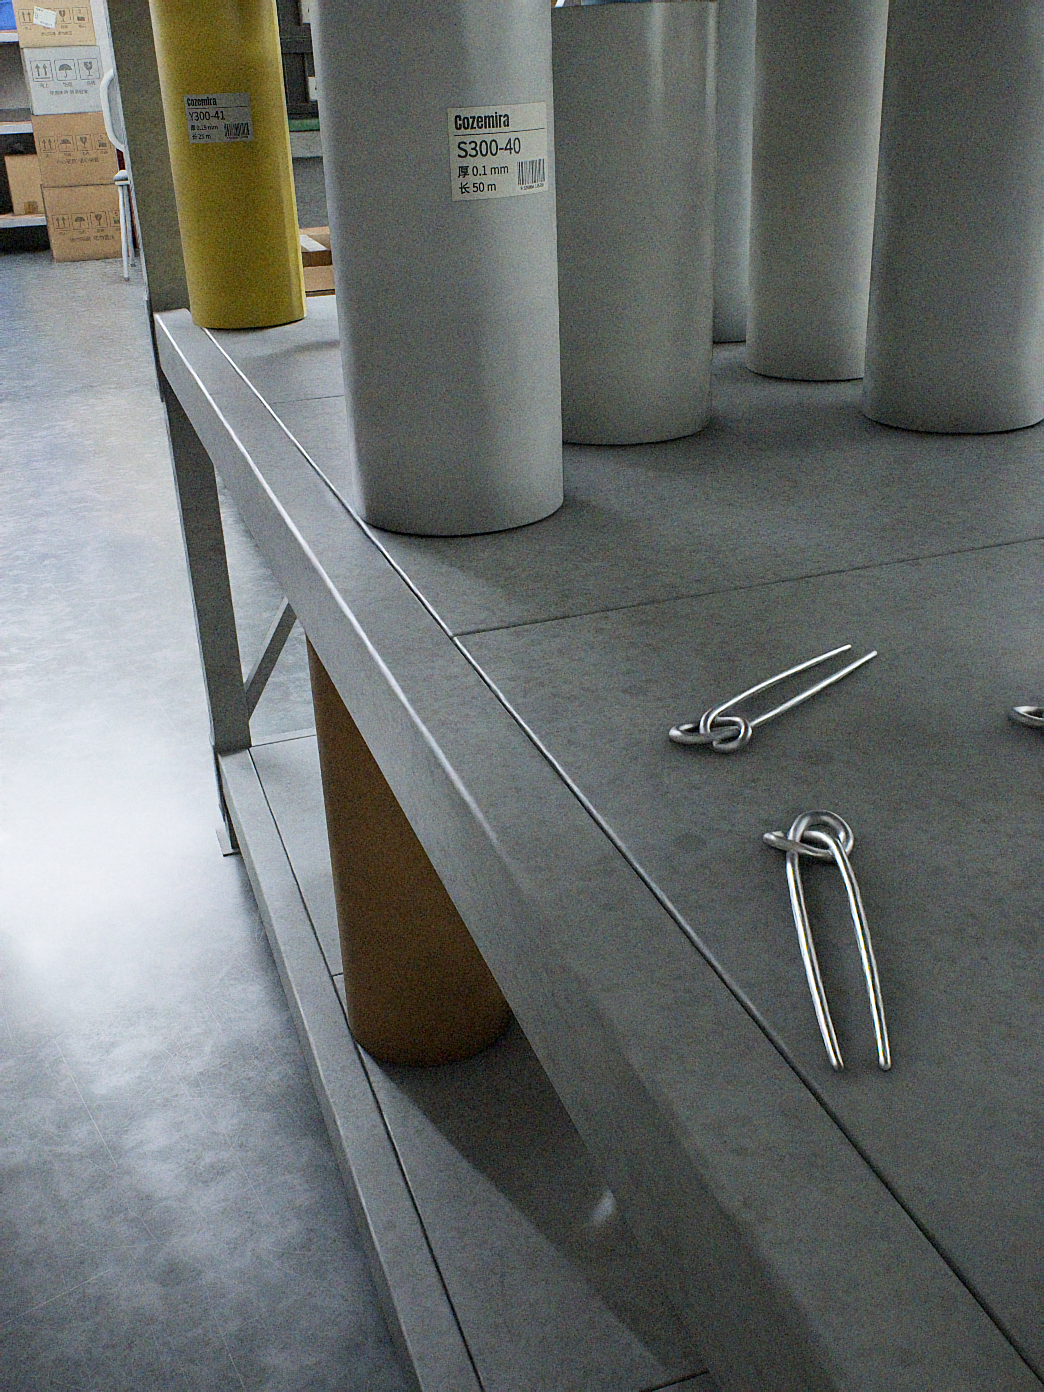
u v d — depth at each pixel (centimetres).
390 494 71.3
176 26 119.5
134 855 169.8
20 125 713.5
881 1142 31.1
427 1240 95.5
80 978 147.2
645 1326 87.8
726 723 49.6
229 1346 104.1
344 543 71.0
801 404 94.5
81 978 147.2
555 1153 101.9
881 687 52.8
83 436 366.2
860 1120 31.7
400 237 65.2
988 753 47.6
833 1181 30.0
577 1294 90.2
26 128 714.9
